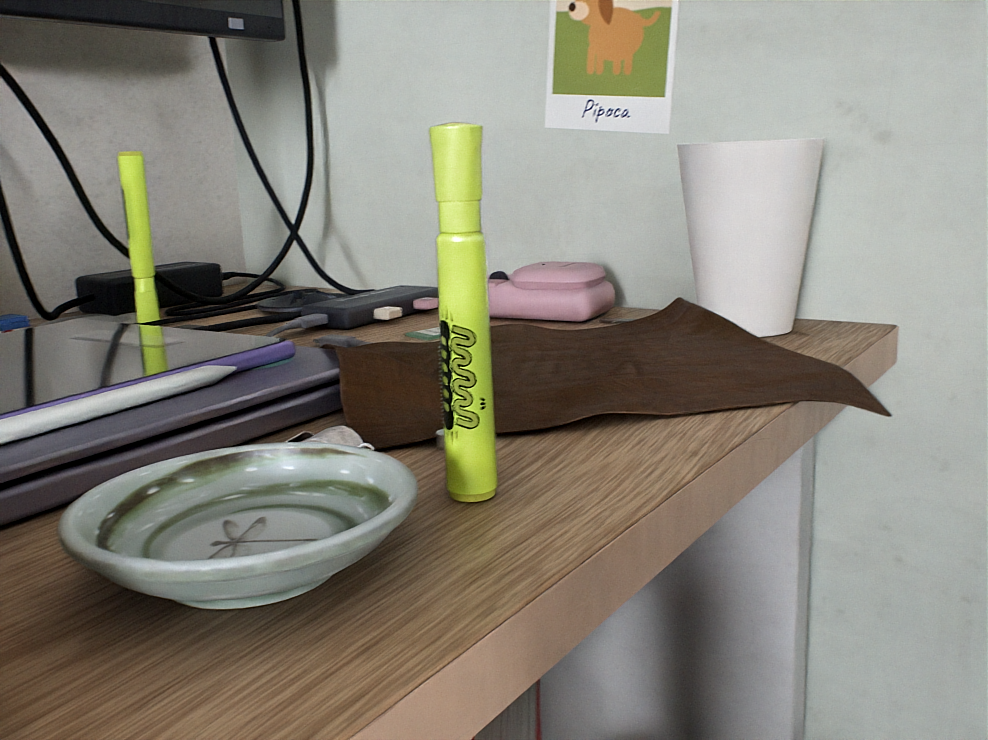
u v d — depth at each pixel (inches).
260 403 16.07
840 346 21.18
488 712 9.37
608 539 11.33
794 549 23.79
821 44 23.43
